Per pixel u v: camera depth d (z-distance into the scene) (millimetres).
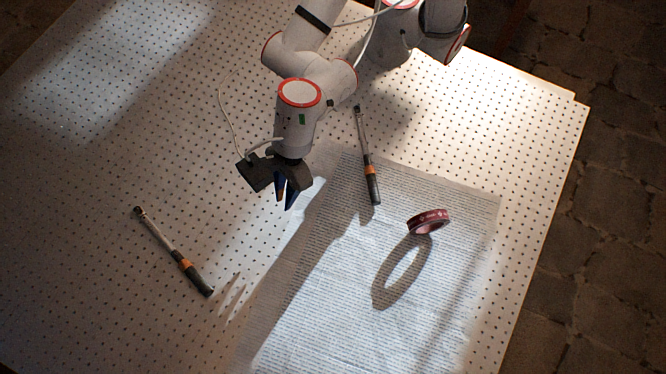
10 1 2603
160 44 1397
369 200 1218
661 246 2143
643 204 2228
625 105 2451
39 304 1088
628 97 2473
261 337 1075
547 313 2008
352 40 1425
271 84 1352
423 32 1155
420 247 1171
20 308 1083
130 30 1415
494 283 1141
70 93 1320
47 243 1146
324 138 1287
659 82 2518
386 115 1322
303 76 916
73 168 1228
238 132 1286
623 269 2095
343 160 1261
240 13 1454
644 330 1991
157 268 1130
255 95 1335
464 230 1193
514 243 1183
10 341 1053
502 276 1161
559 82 2495
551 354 1939
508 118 1331
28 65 1353
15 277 1114
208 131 1284
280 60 929
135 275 1122
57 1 2613
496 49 2150
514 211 1218
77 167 1230
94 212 1182
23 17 2563
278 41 931
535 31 2630
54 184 1208
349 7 1477
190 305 1098
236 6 1465
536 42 2599
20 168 1223
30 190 1200
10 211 1176
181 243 1157
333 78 899
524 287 1139
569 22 2666
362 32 1438
